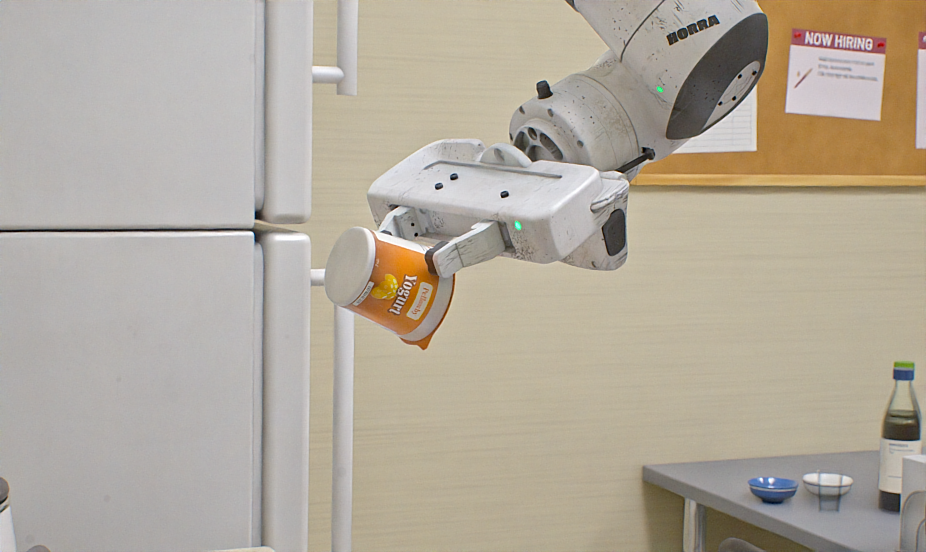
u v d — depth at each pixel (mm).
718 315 3081
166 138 1789
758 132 3069
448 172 1271
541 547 2983
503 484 2945
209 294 1821
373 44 2789
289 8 1828
